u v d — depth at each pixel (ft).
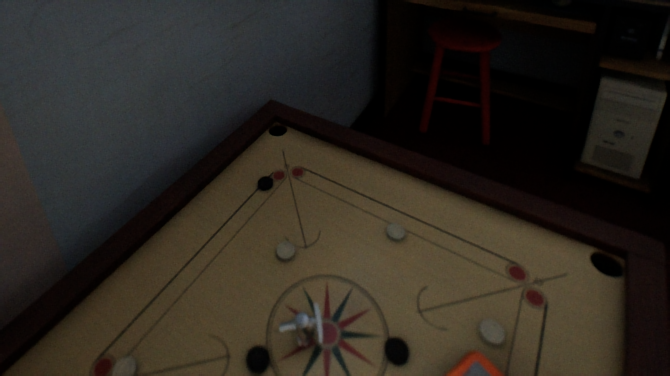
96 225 2.622
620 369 1.675
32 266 2.312
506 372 1.713
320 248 2.305
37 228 2.303
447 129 6.021
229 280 2.169
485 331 1.842
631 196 4.735
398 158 2.807
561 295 1.978
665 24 4.201
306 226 2.442
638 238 2.145
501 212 2.430
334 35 4.898
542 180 5.049
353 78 5.560
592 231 2.206
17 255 2.232
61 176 2.374
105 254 2.283
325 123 3.196
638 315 1.808
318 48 4.633
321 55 4.717
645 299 1.867
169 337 1.931
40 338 1.950
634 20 4.222
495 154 5.502
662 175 4.360
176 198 2.618
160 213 2.518
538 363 1.732
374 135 6.019
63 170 2.378
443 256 2.209
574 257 2.146
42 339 1.951
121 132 2.669
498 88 6.193
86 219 2.555
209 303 2.066
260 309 2.024
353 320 1.949
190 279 2.187
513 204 2.402
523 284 2.041
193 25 3.036
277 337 1.904
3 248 2.165
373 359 1.796
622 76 4.482
